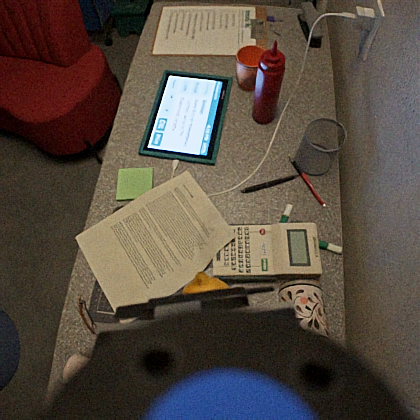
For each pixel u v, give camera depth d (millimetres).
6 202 1690
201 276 241
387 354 439
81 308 586
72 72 1435
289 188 679
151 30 882
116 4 1978
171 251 629
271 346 59
